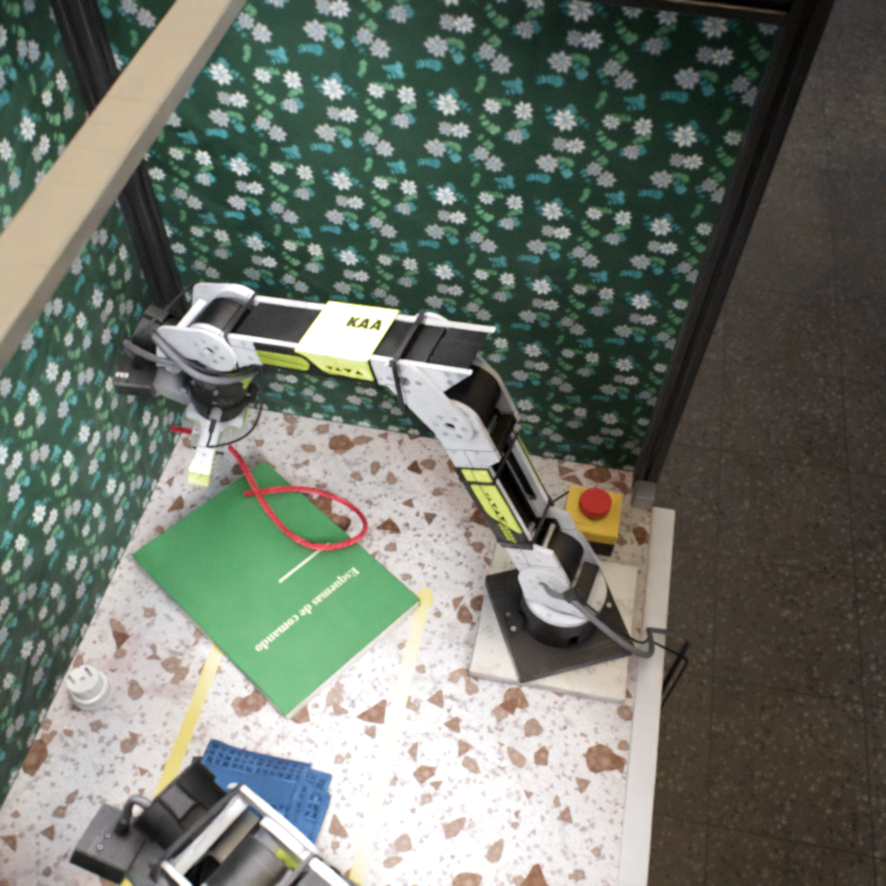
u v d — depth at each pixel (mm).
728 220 886
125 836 691
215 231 1069
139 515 1222
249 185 1003
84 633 1127
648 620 1163
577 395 1183
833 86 3227
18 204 843
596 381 1154
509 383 1189
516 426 1259
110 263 1028
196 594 1141
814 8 719
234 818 646
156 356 939
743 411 2348
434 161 931
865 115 3128
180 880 599
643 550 1220
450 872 980
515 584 1150
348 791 1027
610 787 1037
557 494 1269
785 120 791
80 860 676
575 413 1213
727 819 1755
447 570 1194
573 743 1065
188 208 1047
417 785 1033
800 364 2449
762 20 727
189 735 1059
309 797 1002
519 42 811
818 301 2591
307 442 1310
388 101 885
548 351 1126
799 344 2492
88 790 1020
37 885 962
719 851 1720
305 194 998
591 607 1009
